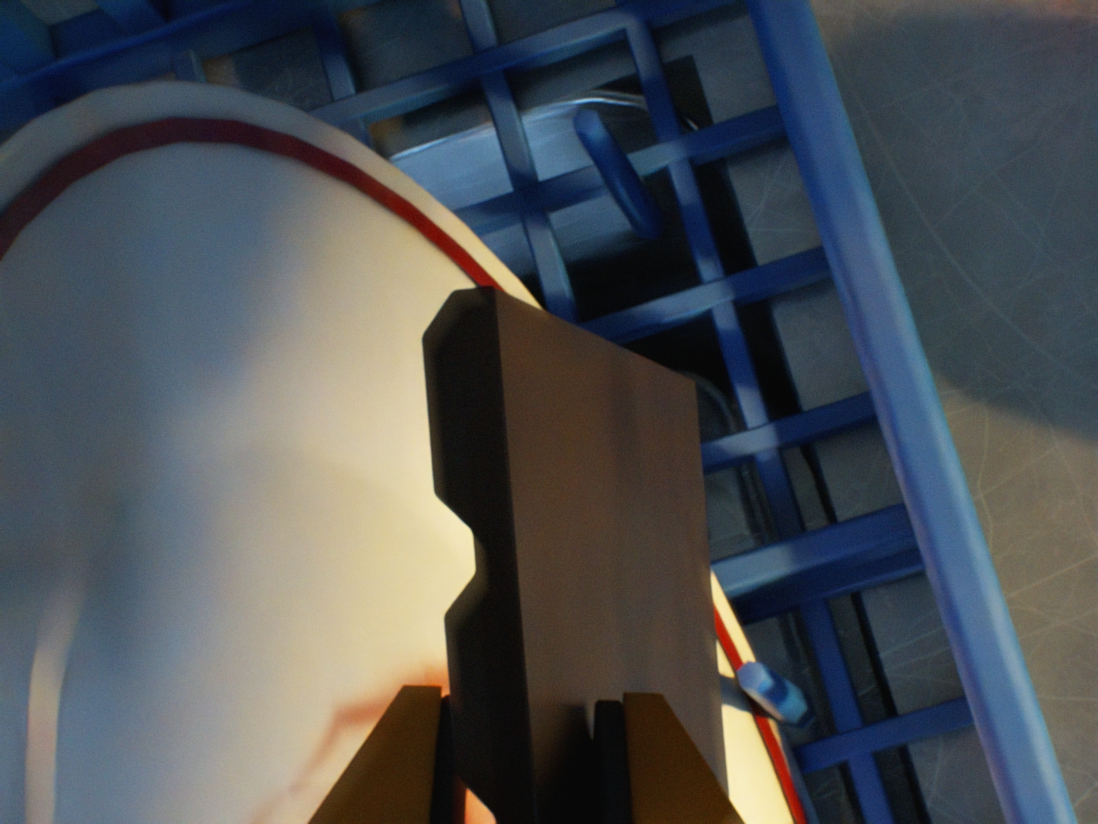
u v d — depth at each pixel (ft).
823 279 2.006
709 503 2.817
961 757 1.917
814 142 1.686
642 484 0.779
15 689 1.170
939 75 2.020
